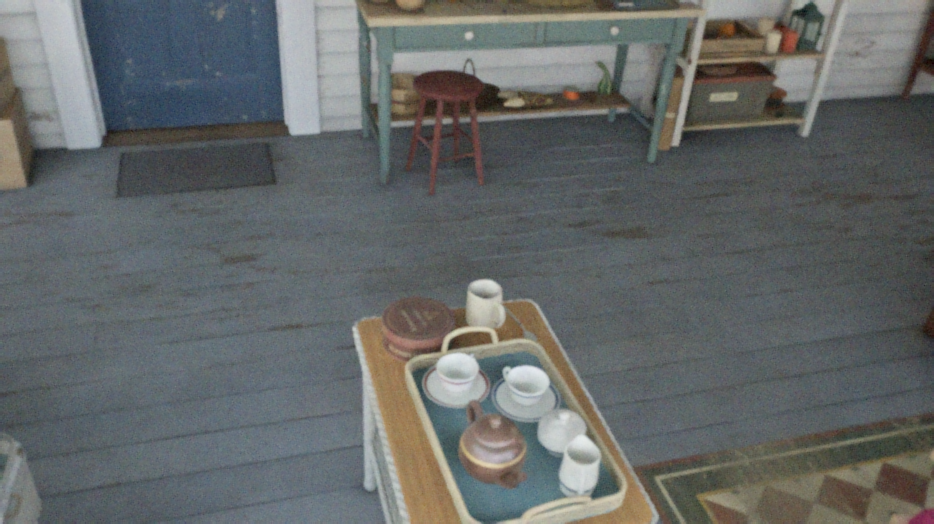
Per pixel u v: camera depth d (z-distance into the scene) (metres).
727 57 4.044
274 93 4.091
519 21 3.395
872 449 2.504
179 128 4.049
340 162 3.862
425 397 1.754
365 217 3.463
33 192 3.472
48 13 3.477
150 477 2.255
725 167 4.059
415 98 3.837
